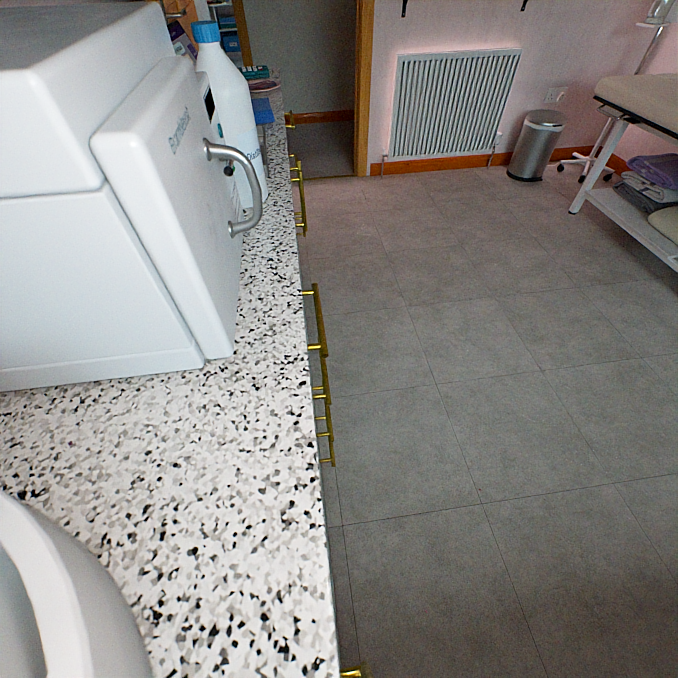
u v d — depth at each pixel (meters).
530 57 2.137
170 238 0.235
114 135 0.187
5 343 0.287
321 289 1.751
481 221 2.132
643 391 1.324
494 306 1.644
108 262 0.241
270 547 0.259
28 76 0.161
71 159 0.188
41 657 0.202
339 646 0.787
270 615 0.233
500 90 2.178
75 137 0.185
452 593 0.931
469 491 1.101
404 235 2.050
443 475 1.135
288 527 0.267
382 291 1.731
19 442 0.318
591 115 2.460
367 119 2.267
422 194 2.370
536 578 0.949
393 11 1.885
